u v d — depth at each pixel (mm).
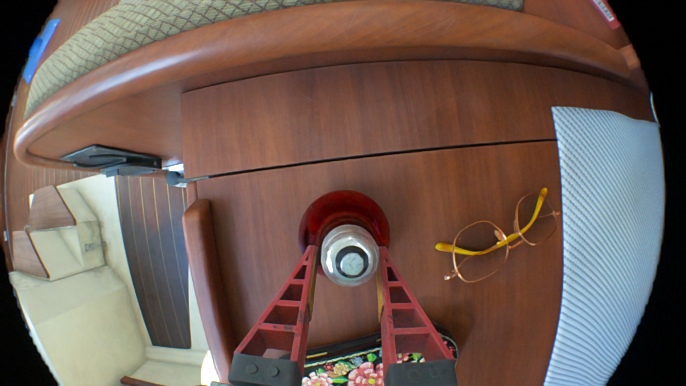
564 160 223
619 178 223
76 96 161
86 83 159
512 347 224
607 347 221
